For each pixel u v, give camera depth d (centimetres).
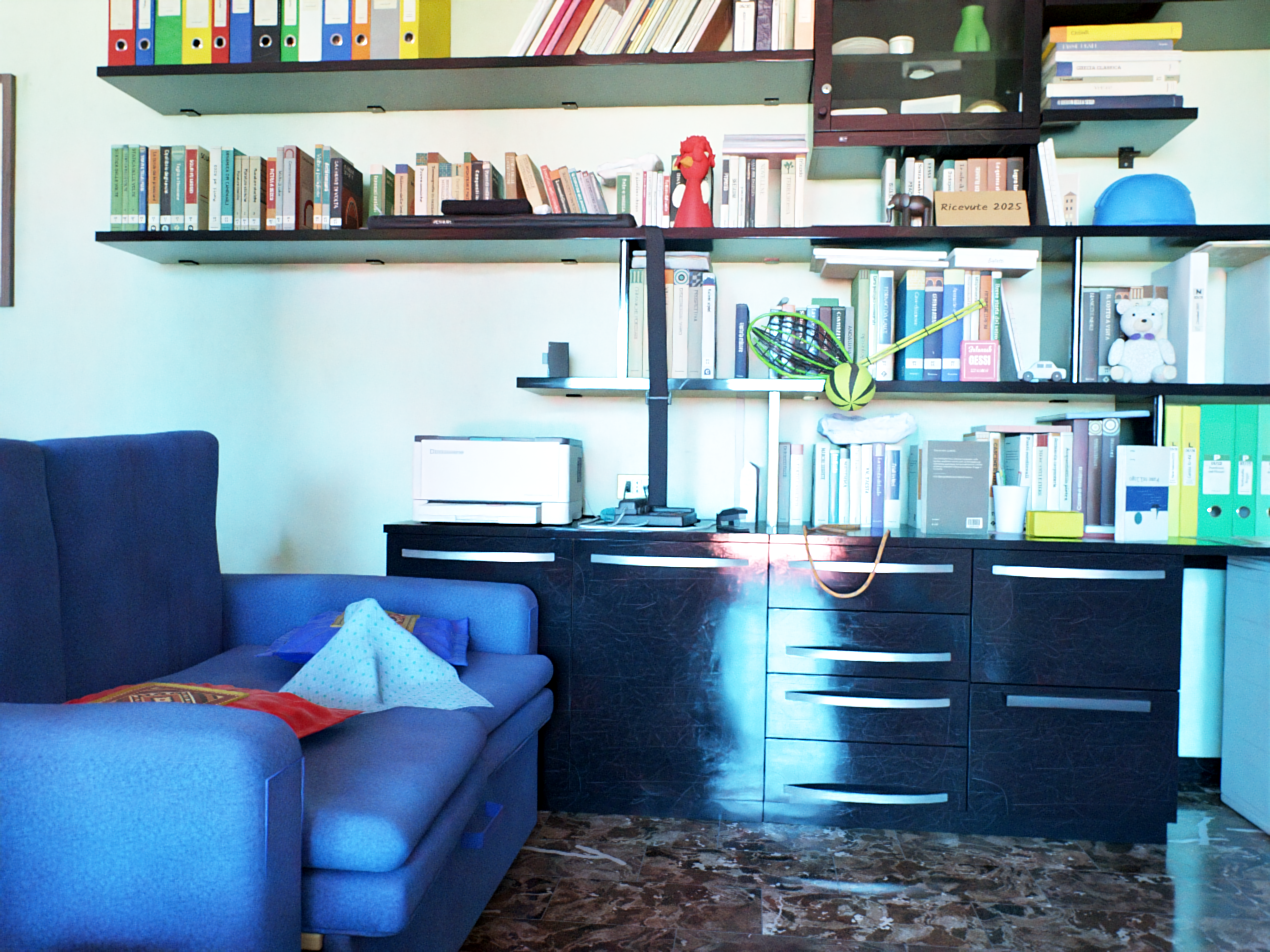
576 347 299.5
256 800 105.2
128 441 200.7
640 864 217.5
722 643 239.2
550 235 267.5
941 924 191.6
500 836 190.9
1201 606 282.0
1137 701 226.6
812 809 242.9
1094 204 283.6
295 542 309.4
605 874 211.9
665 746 240.9
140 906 103.7
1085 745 230.8
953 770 234.0
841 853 225.8
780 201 273.5
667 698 240.7
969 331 262.2
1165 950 182.8
